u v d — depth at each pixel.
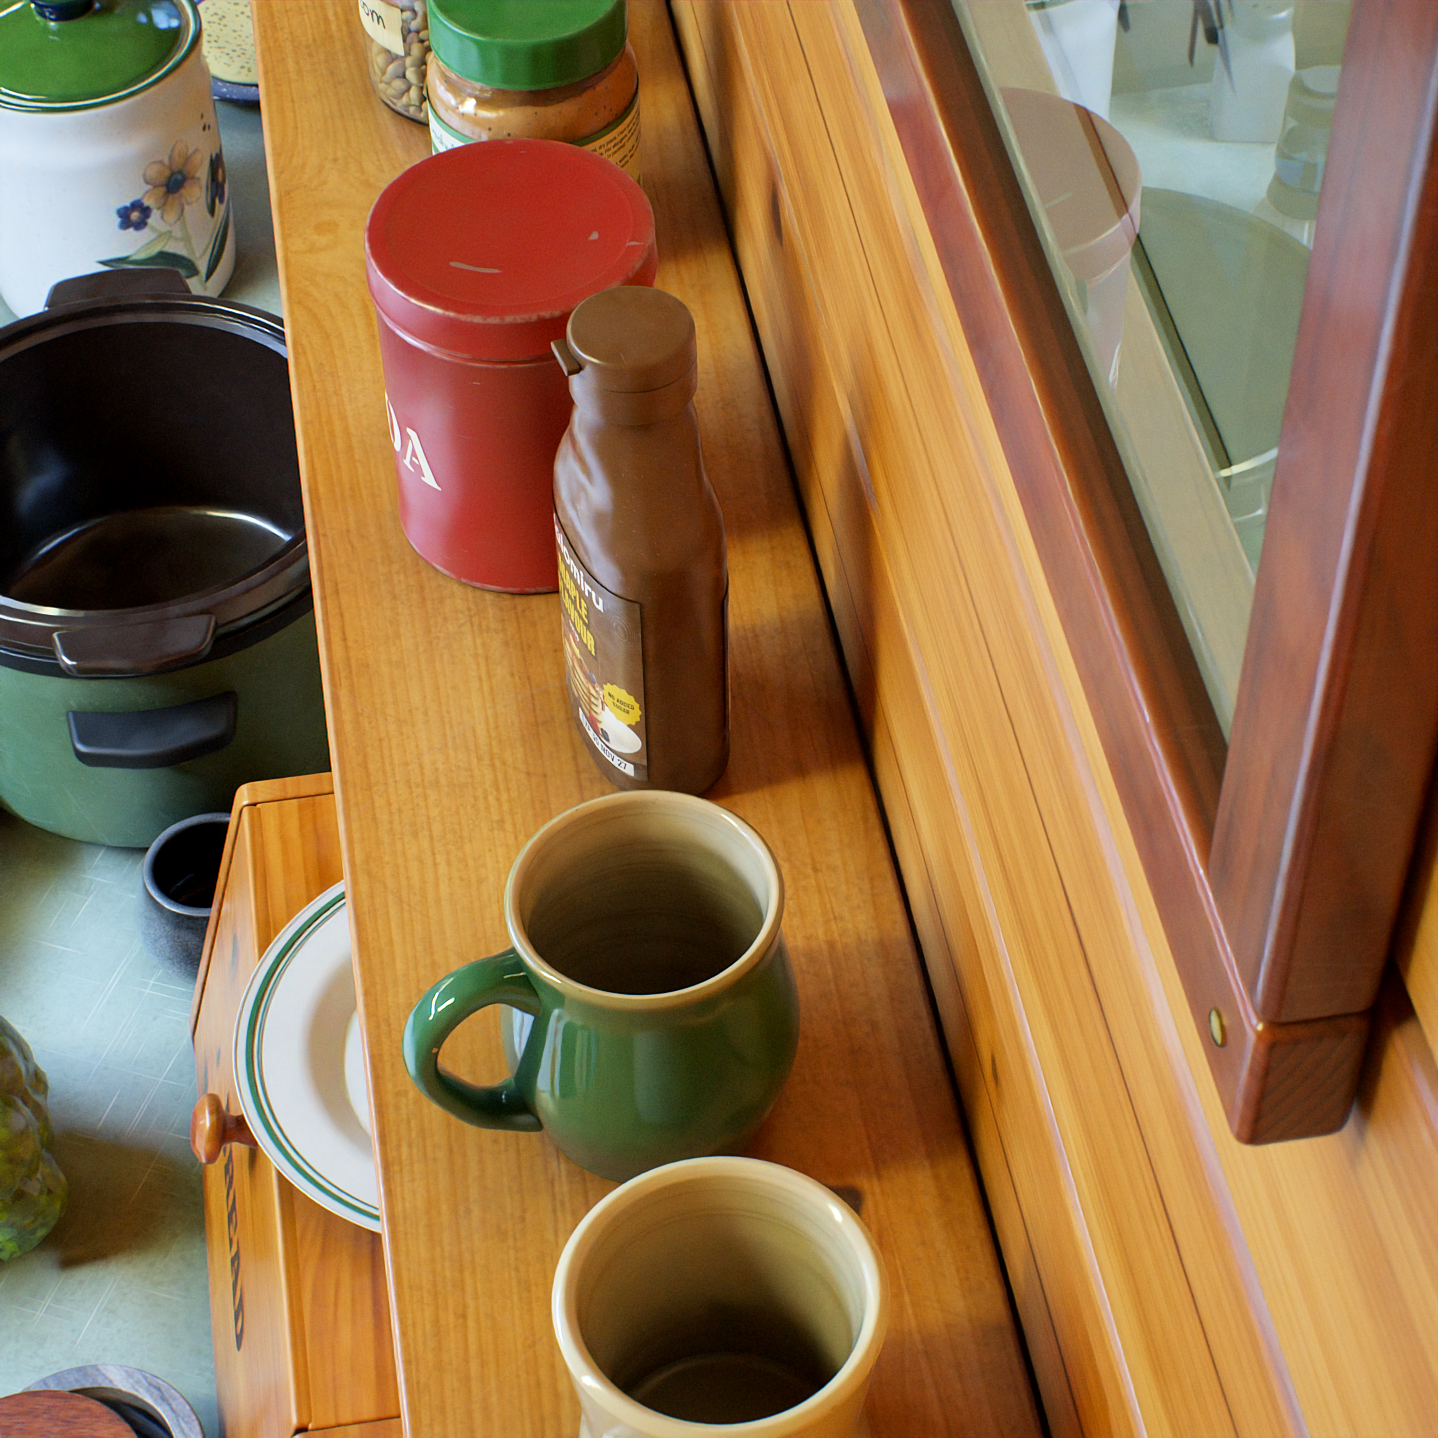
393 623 1.050
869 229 0.879
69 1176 1.460
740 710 1.022
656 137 1.232
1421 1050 0.484
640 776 0.980
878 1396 0.849
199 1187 1.456
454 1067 0.925
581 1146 0.872
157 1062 1.505
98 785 1.526
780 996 0.862
